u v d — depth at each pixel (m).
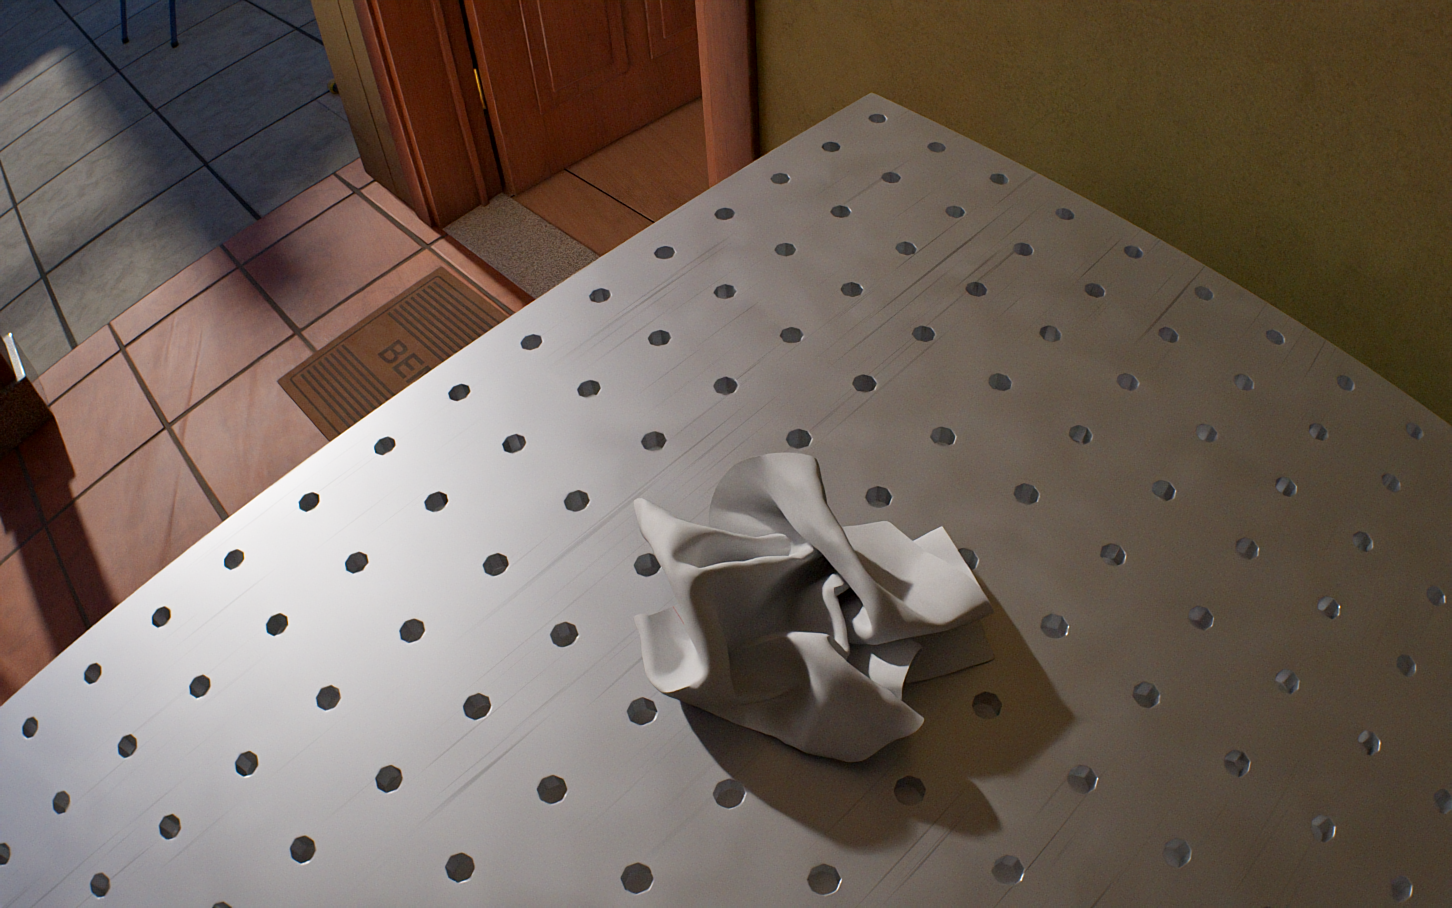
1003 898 0.340
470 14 1.572
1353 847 0.333
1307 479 0.452
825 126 0.653
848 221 0.586
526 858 0.358
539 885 0.351
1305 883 0.327
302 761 0.383
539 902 0.347
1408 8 0.438
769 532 0.431
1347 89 0.506
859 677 0.358
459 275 1.756
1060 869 0.345
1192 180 0.645
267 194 1.982
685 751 0.385
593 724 0.394
